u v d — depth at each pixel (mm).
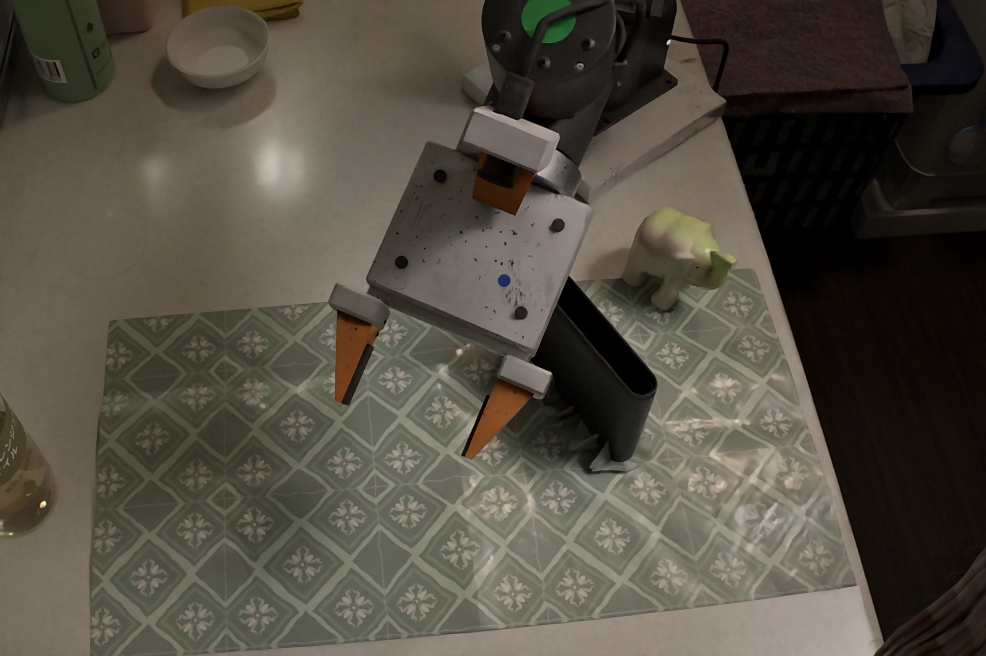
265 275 739
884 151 1558
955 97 1553
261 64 827
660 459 675
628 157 790
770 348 723
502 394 499
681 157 816
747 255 768
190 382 690
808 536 650
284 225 764
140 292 727
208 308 723
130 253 745
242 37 854
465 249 503
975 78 1374
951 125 1595
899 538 1481
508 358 496
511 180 454
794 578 635
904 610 1422
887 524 1492
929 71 1374
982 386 1626
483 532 637
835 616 624
